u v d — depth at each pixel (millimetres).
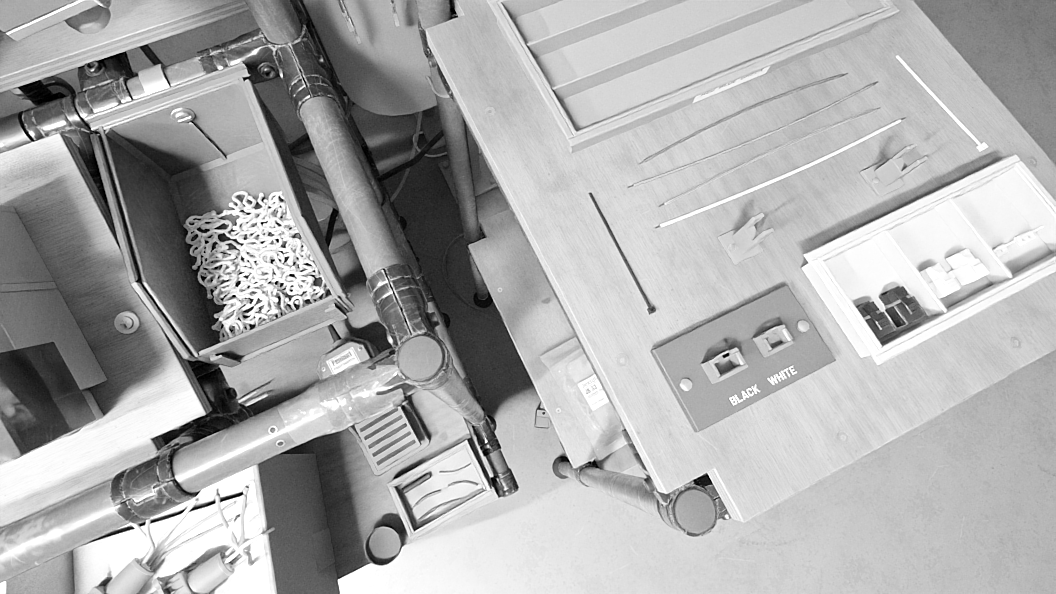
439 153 1422
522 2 424
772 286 373
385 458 773
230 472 307
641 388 350
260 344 385
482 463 807
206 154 426
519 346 843
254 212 414
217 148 424
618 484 522
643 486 434
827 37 409
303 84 375
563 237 381
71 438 344
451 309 1292
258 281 395
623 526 1153
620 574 1125
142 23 373
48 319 318
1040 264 359
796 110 418
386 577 1114
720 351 350
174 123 386
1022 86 1527
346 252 1331
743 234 365
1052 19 1604
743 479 334
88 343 343
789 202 393
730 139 408
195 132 401
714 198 393
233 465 305
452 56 426
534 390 1237
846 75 429
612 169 398
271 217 414
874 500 1180
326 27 436
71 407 322
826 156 403
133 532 678
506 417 1218
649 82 418
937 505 1179
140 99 367
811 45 406
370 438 782
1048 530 1169
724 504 346
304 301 405
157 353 351
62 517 291
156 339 350
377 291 333
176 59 1495
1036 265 361
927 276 364
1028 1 1623
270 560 584
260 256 408
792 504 1174
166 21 374
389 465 792
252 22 1539
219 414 396
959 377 356
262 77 402
